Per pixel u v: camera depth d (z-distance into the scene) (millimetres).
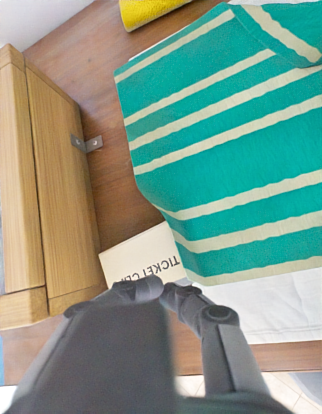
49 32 354
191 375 200
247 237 197
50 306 169
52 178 212
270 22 217
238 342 72
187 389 1020
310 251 179
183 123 238
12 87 199
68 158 246
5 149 189
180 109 241
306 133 192
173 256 185
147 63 268
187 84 243
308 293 176
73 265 205
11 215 174
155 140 247
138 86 268
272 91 209
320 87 194
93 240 247
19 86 207
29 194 181
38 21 337
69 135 260
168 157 238
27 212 174
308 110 195
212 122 226
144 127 255
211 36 241
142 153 251
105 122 281
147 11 261
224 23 238
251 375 58
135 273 196
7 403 658
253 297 190
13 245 169
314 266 176
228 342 71
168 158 238
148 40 276
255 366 64
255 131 209
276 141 200
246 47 225
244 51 225
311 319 173
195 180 223
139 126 258
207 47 241
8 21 329
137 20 269
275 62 212
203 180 220
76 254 213
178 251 169
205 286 191
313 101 194
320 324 171
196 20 250
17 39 354
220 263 203
